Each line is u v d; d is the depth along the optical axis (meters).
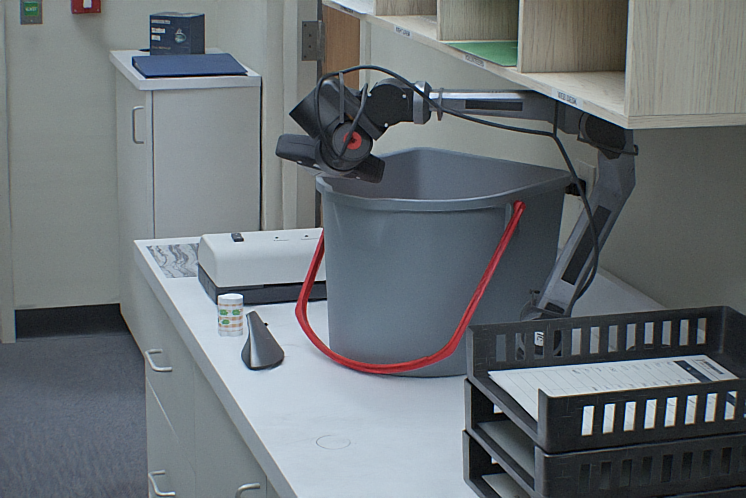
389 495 1.889
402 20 2.520
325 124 2.070
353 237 2.263
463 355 2.298
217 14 5.231
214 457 2.453
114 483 4.181
